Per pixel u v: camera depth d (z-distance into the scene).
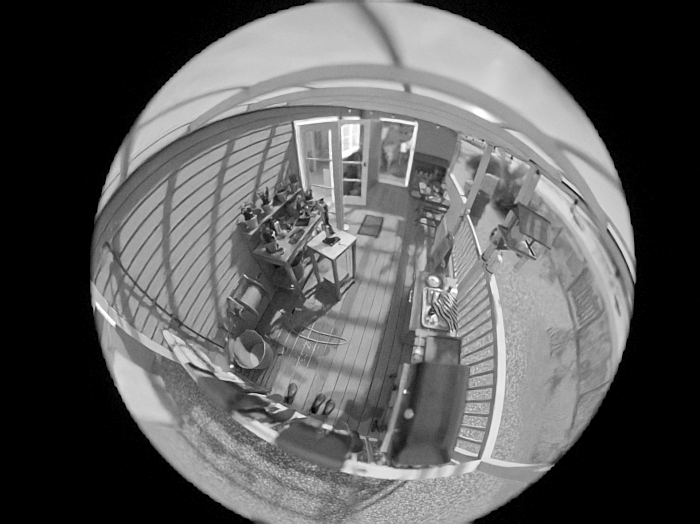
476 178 1.837
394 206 3.800
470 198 2.094
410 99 0.639
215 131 0.636
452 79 0.215
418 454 0.482
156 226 0.482
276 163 1.530
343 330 1.981
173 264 0.700
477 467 0.348
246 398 0.622
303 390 1.492
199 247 0.940
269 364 1.574
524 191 0.840
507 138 0.573
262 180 1.440
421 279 1.849
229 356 1.409
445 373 0.783
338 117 2.337
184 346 0.664
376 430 1.244
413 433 0.585
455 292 1.748
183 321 0.820
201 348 1.006
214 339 1.195
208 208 0.927
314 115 1.717
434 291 1.708
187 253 0.829
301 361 1.704
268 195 1.474
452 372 0.782
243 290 1.606
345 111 2.439
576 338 1.361
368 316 2.142
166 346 0.588
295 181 1.810
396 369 1.697
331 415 1.339
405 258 2.757
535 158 0.544
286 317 1.992
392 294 2.324
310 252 1.768
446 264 2.598
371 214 3.528
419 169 4.133
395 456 0.519
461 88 0.230
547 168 0.527
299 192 2.036
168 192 0.498
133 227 0.267
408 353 1.816
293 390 1.448
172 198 0.555
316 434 0.595
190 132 0.416
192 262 0.890
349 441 0.601
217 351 1.224
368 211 3.599
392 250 2.861
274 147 1.388
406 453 0.504
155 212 0.440
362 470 0.346
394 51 0.143
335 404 1.425
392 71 0.251
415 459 0.462
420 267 2.649
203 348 1.031
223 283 1.290
